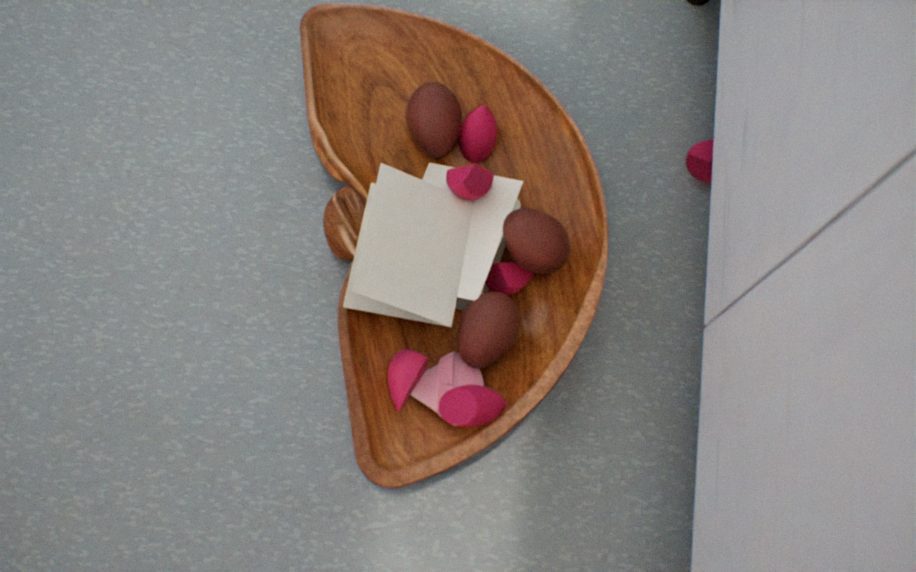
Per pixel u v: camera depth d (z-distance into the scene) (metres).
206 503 1.011
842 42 0.679
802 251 0.709
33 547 0.996
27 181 1.097
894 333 0.544
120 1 1.157
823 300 0.656
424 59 1.100
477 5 1.166
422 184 1.013
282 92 1.132
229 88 1.131
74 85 1.128
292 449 1.028
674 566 1.006
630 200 1.108
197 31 1.149
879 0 0.622
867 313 0.583
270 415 1.036
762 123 0.848
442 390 0.981
